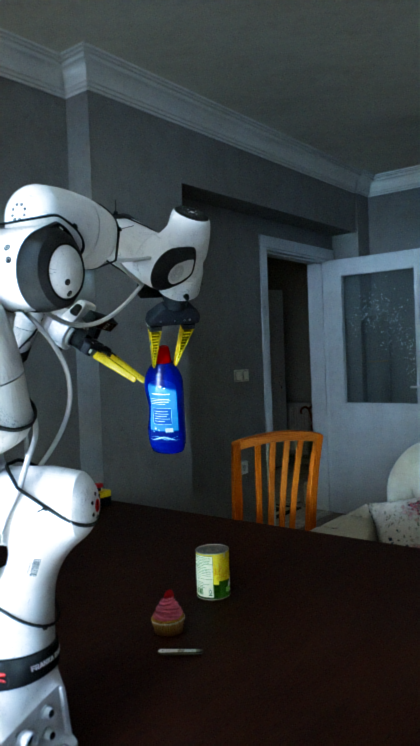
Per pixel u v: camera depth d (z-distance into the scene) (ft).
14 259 2.575
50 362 9.678
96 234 3.078
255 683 3.382
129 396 10.233
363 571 5.026
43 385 9.572
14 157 9.238
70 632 4.103
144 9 8.298
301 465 24.207
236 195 12.590
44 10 8.233
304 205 14.652
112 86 9.912
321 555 5.458
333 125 12.836
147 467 10.528
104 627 4.160
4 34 8.725
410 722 2.978
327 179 15.409
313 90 11.077
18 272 2.557
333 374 16.712
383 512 8.175
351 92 11.225
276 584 4.815
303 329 24.275
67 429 9.910
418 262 15.180
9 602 2.769
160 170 10.884
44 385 9.586
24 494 2.726
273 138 13.131
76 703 3.251
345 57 9.873
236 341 13.678
